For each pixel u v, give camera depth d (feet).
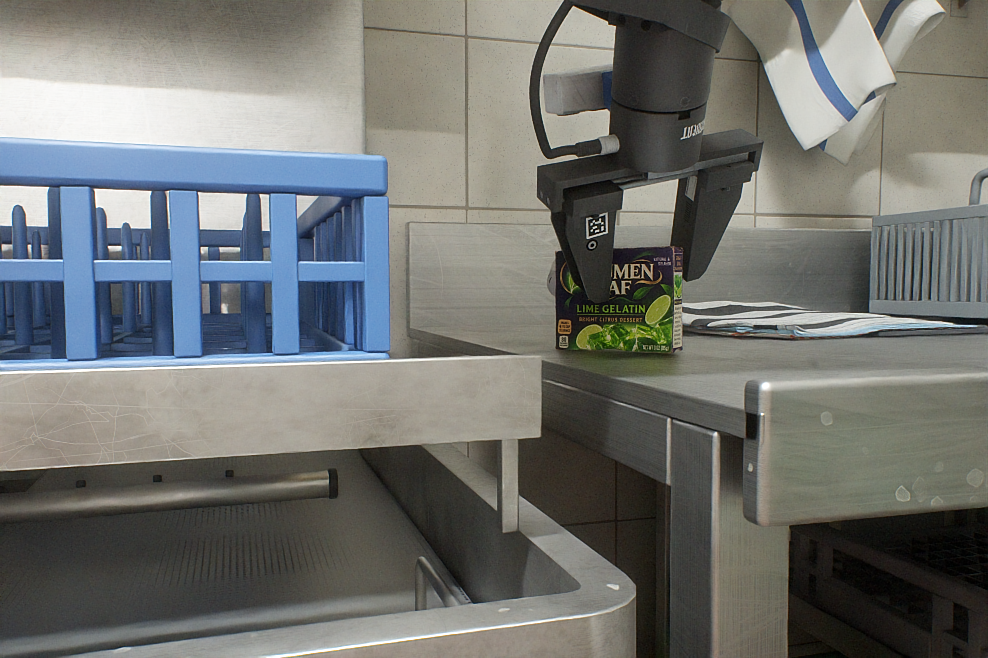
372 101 3.130
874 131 3.796
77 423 0.946
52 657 1.237
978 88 3.947
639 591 3.598
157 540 1.788
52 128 2.622
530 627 0.883
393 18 3.134
